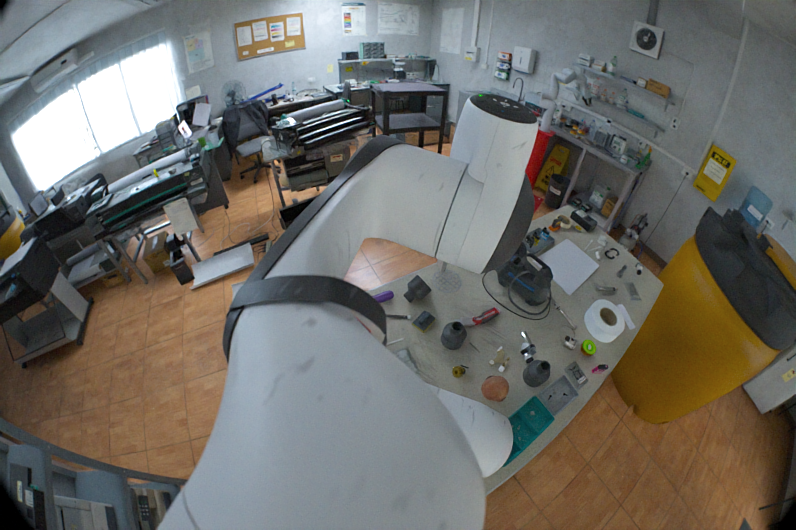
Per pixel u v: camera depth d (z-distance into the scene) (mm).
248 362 77
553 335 769
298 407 62
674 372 860
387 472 51
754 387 773
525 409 597
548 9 2122
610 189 2489
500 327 799
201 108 2506
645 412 1040
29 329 839
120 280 1674
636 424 1059
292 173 2099
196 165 1530
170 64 2298
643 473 810
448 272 966
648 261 2166
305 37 3208
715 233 706
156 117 2627
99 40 1350
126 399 1004
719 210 1350
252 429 55
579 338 754
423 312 821
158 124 1790
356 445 55
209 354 1400
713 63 907
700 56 990
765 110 618
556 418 570
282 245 135
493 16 2832
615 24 1576
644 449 921
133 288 1689
